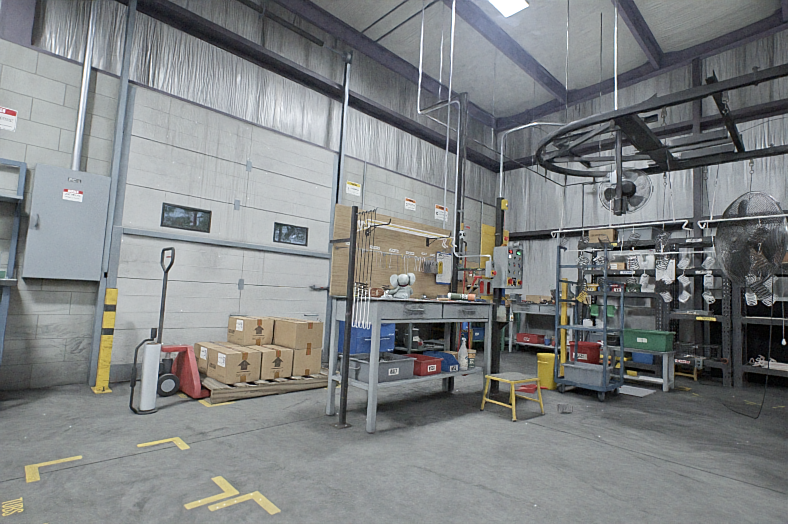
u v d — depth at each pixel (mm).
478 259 7956
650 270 5799
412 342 5689
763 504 1976
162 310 3381
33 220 3291
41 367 3424
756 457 2616
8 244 3300
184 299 4105
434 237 3907
